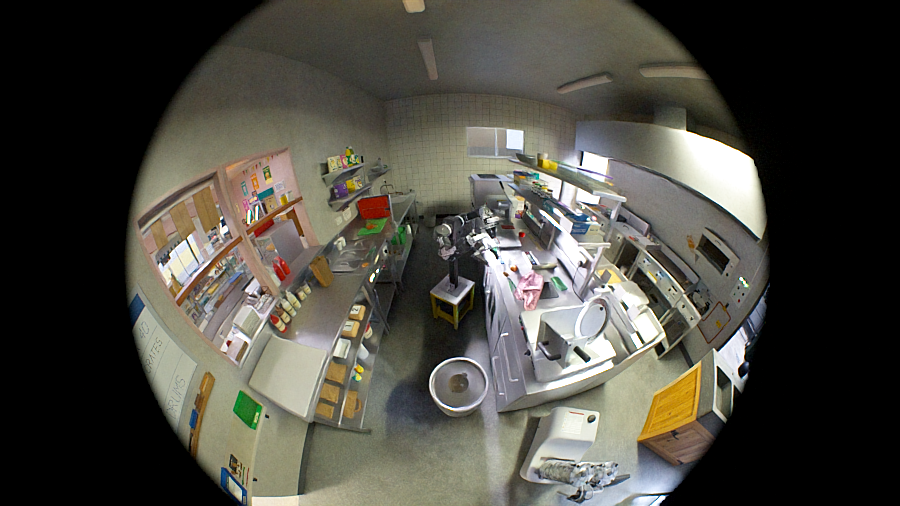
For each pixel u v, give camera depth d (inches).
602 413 34.82
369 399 50.59
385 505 16.61
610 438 24.83
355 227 88.39
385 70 55.06
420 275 108.94
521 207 172.34
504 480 25.06
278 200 157.20
